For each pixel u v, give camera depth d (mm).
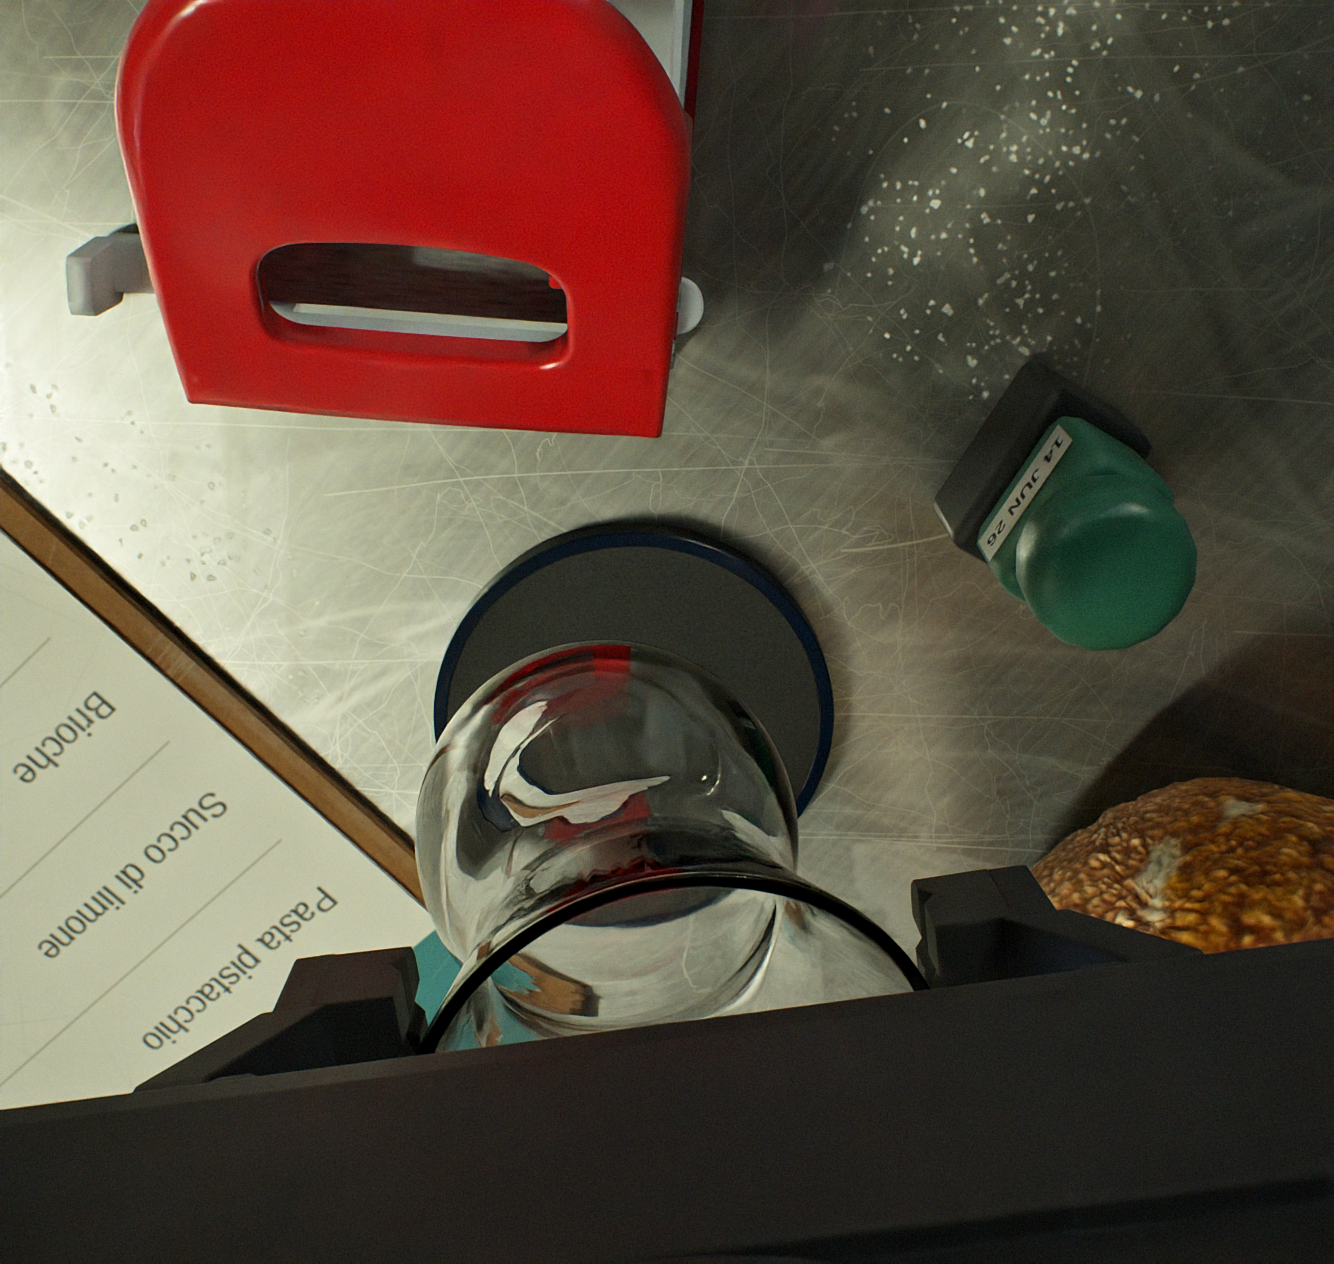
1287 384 374
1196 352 371
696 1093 139
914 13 342
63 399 372
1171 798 353
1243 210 359
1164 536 302
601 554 379
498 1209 127
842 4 341
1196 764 413
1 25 340
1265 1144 122
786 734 399
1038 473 333
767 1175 127
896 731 408
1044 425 346
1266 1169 119
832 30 343
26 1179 140
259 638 396
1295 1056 133
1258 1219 118
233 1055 175
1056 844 422
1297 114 351
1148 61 346
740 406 375
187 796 407
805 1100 136
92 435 375
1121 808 366
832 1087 138
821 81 347
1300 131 352
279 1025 182
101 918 421
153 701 397
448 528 385
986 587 393
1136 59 346
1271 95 349
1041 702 406
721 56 344
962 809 417
